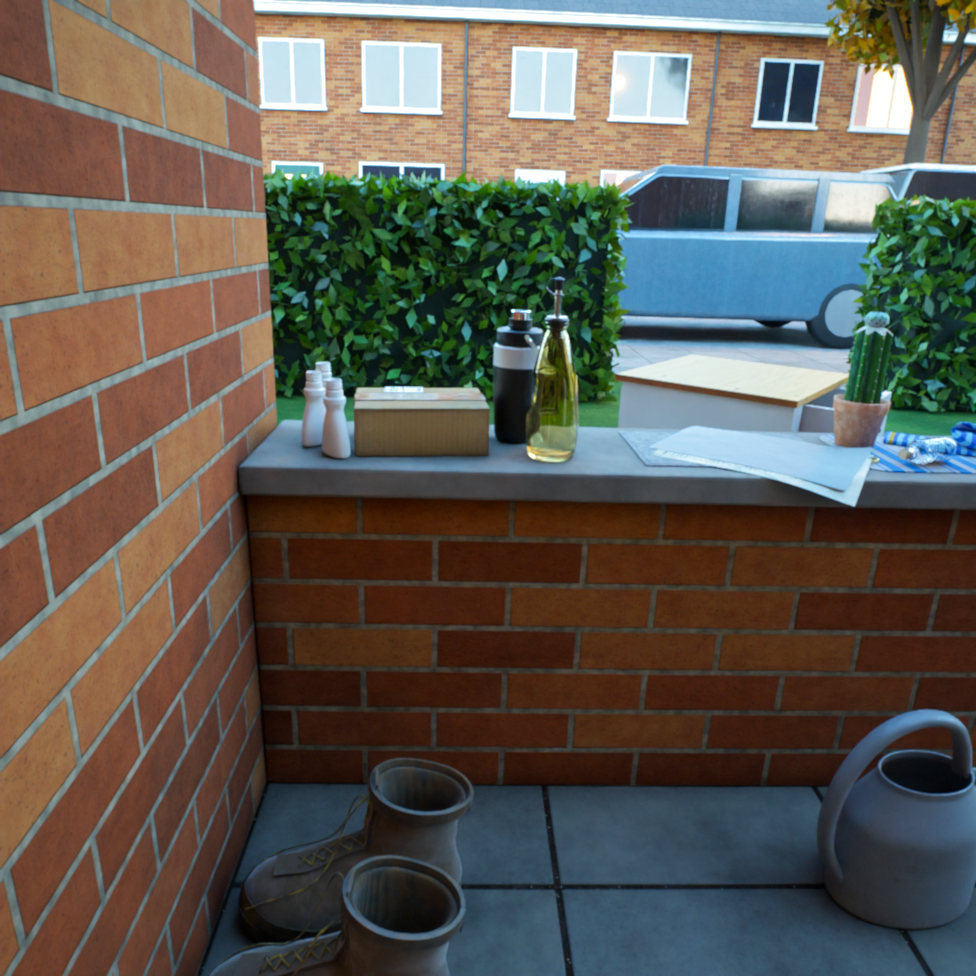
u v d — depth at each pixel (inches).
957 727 40.06
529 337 46.09
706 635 47.90
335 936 34.39
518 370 46.69
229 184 40.19
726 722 49.99
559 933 40.45
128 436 28.74
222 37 38.41
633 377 70.94
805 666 48.81
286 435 48.84
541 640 47.71
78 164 24.52
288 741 49.57
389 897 34.51
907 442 50.58
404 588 46.34
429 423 44.62
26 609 22.14
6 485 21.04
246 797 45.93
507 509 44.90
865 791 41.53
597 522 45.31
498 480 43.08
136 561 29.68
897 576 46.96
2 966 21.14
